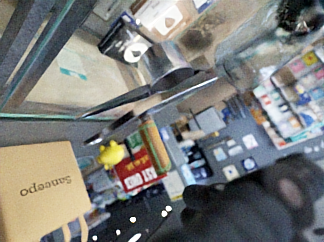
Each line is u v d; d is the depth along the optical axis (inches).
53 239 182.66
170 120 25.53
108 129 12.54
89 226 308.88
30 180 16.80
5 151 16.31
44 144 19.53
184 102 159.30
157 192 290.40
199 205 3.50
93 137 12.56
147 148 10.96
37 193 16.74
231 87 184.98
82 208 19.49
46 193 17.35
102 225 363.52
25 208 15.46
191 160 266.28
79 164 34.45
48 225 16.20
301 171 2.05
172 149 113.03
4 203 14.48
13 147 16.97
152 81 12.01
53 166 19.18
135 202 315.38
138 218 311.96
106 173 169.51
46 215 16.46
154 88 14.65
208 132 228.85
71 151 21.80
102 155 30.88
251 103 114.58
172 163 107.95
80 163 35.18
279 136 100.67
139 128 10.99
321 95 84.97
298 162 2.16
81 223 18.63
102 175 175.03
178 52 12.10
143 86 12.80
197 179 254.10
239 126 235.23
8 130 14.16
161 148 11.45
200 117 233.80
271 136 210.05
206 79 12.45
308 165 2.14
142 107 12.53
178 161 111.46
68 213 18.08
